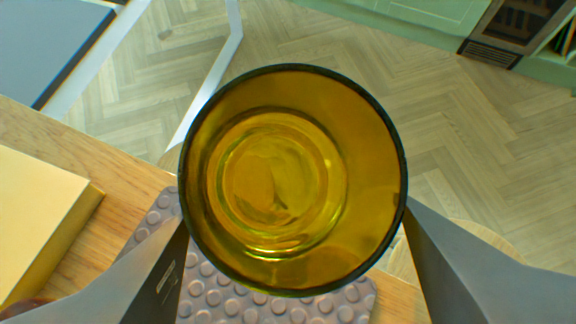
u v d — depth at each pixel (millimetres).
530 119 1576
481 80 1689
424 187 1416
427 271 95
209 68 1735
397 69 1726
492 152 1493
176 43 1821
